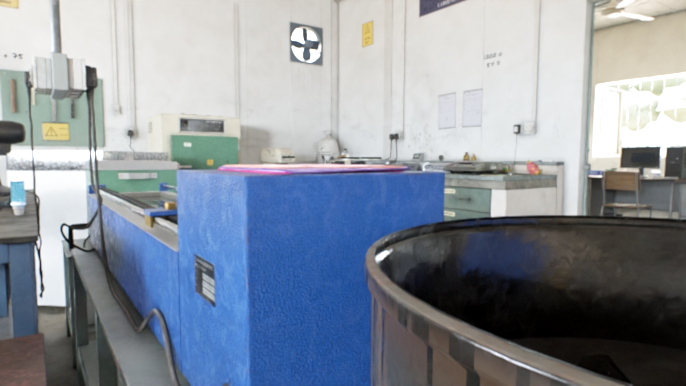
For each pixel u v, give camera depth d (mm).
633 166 5634
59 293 2816
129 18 4194
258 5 4922
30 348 797
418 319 232
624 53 5928
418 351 245
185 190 645
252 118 4970
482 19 3779
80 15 3984
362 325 565
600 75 6188
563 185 3262
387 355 288
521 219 624
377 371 316
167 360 723
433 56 4252
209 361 586
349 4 5314
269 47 5028
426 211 616
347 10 5352
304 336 517
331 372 543
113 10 4115
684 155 5051
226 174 512
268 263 485
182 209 662
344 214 538
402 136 4618
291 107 5235
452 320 218
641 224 613
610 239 620
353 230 547
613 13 4326
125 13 4186
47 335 2425
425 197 614
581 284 630
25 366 728
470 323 600
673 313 600
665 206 5534
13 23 3719
